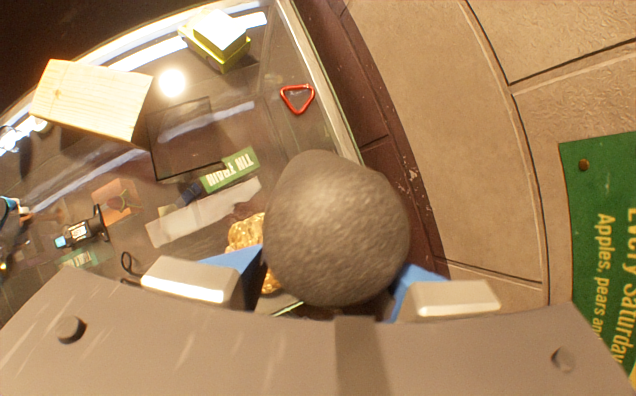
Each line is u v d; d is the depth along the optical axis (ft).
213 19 0.974
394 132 1.194
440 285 0.195
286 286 0.203
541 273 0.661
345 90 1.441
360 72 1.227
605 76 0.304
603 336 0.415
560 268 0.582
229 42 1.004
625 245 0.351
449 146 0.905
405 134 1.124
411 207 1.312
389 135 1.242
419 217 1.277
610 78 0.294
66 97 0.722
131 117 0.829
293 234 0.187
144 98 0.844
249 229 1.163
